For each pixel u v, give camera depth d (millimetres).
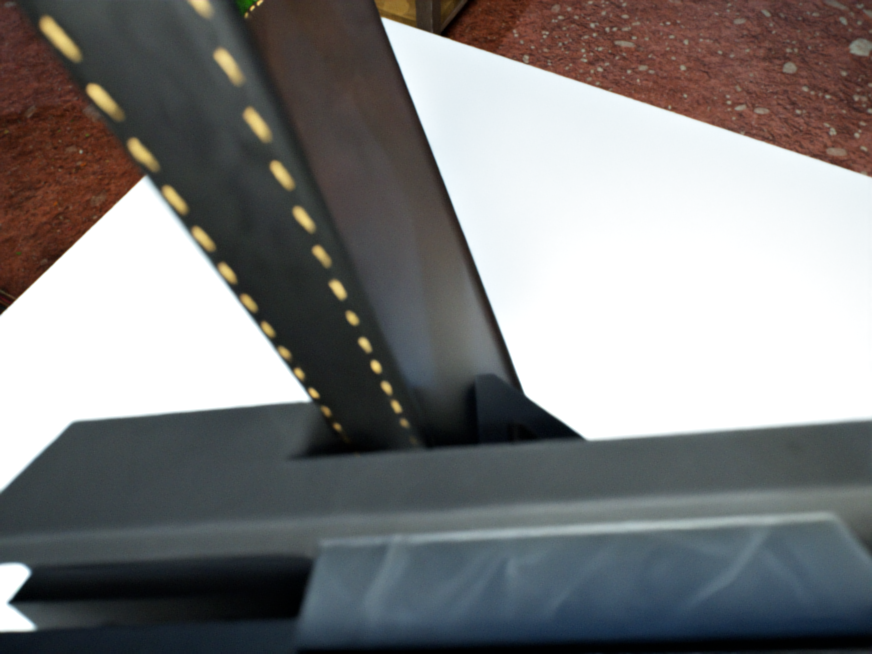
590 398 425
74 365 453
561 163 544
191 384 441
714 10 1799
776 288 467
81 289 489
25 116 1649
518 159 549
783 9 1791
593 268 483
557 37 1757
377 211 141
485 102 591
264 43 163
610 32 1763
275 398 433
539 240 500
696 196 519
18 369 452
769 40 1713
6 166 1551
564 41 1747
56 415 432
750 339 445
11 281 1361
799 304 459
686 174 532
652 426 413
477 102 591
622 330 453
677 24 1769
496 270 485
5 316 478
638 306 463
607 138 559
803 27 1745
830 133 1512
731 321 454
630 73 1662
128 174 1523
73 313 477
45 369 452
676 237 496
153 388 440
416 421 53
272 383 439
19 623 362
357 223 141
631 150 550
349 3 159
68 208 1468
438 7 1308
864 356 435
